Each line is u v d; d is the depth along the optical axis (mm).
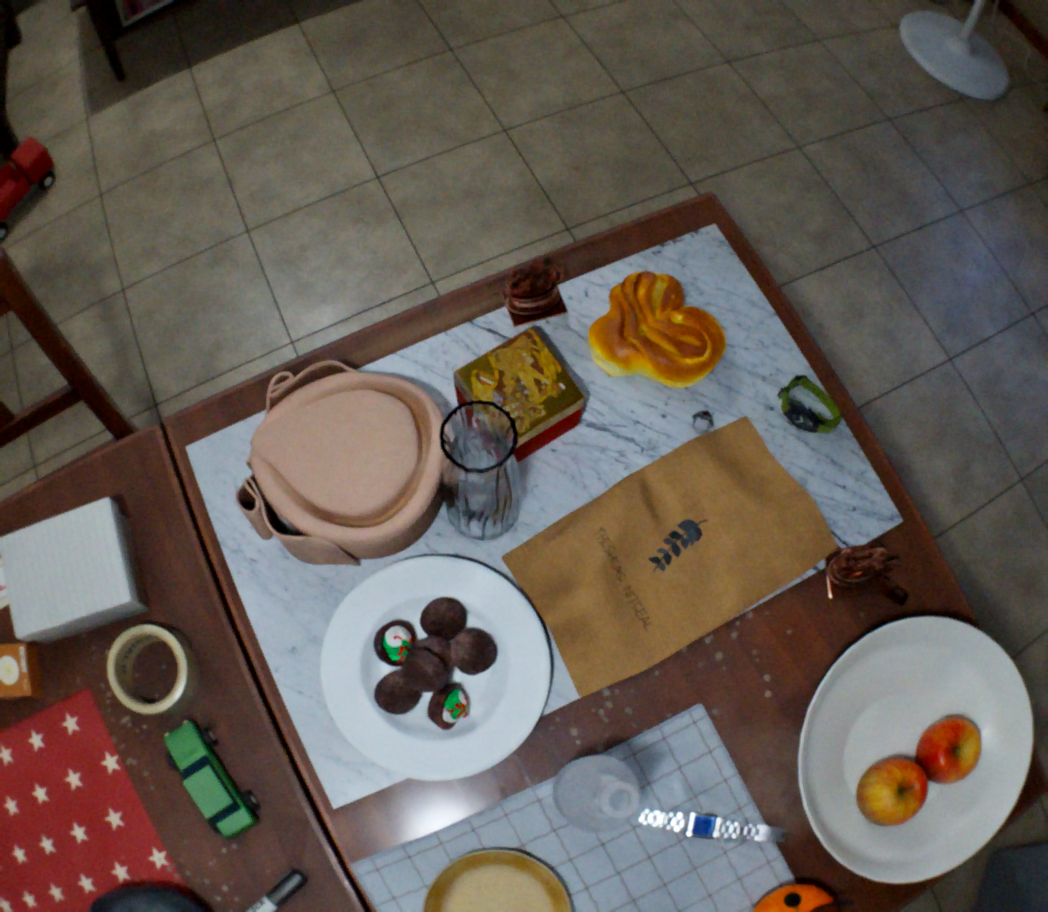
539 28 2231
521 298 1029
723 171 2071
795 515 951
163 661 892
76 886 784
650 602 932
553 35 2222
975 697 871
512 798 857
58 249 1953
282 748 869
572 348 1035
